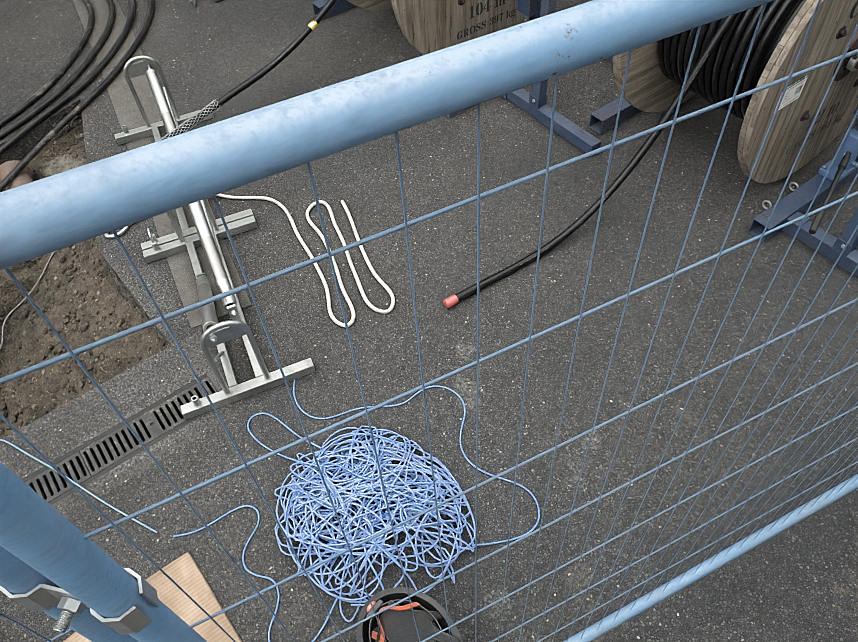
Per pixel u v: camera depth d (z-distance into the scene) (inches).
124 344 116.62
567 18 15.25
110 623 23.71
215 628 82.21
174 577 86.12
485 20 142.77
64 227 12.79
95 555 21.44
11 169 139.63
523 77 15.16
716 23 106.39
